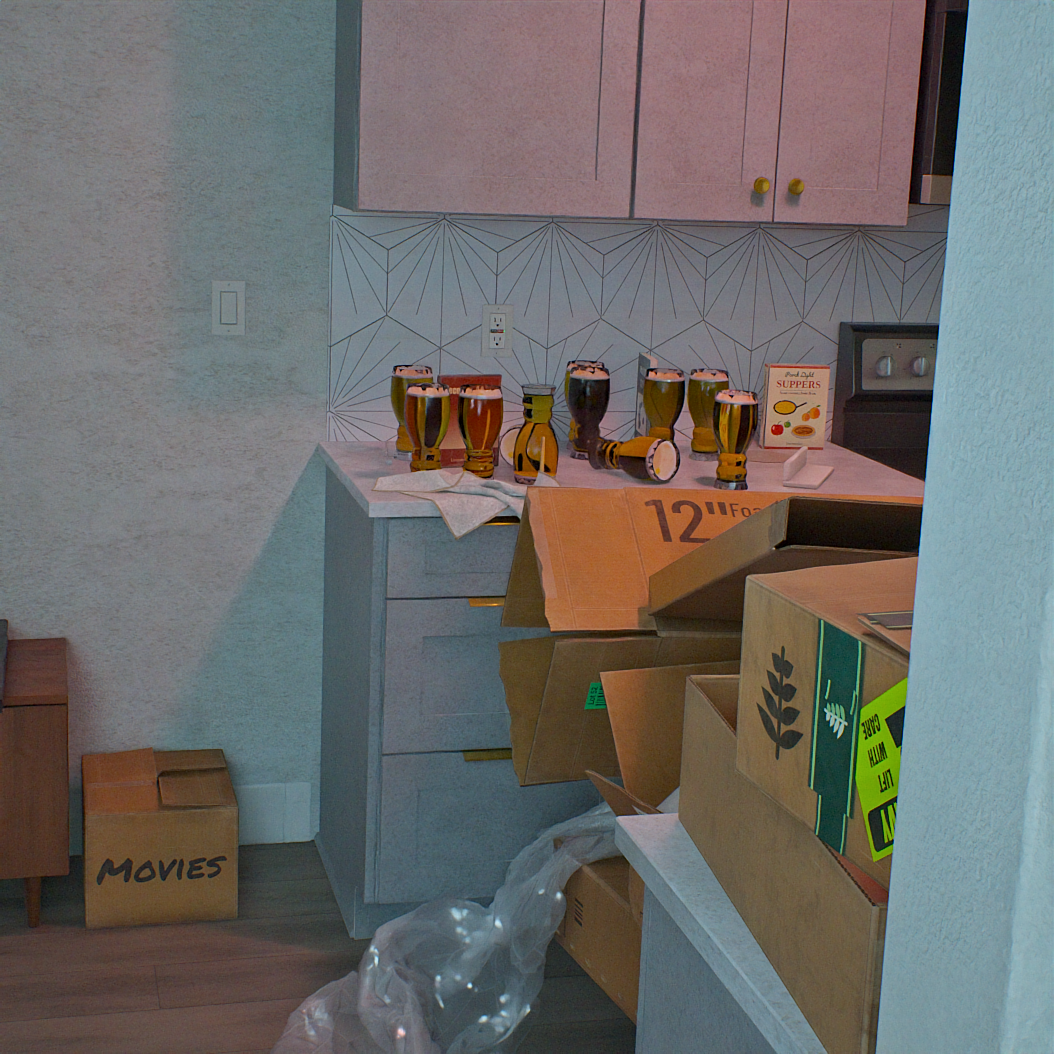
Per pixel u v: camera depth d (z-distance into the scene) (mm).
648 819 1851
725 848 1676
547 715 3077
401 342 3957
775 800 1470
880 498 3340
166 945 3602
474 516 3393
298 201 3843
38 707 3504
